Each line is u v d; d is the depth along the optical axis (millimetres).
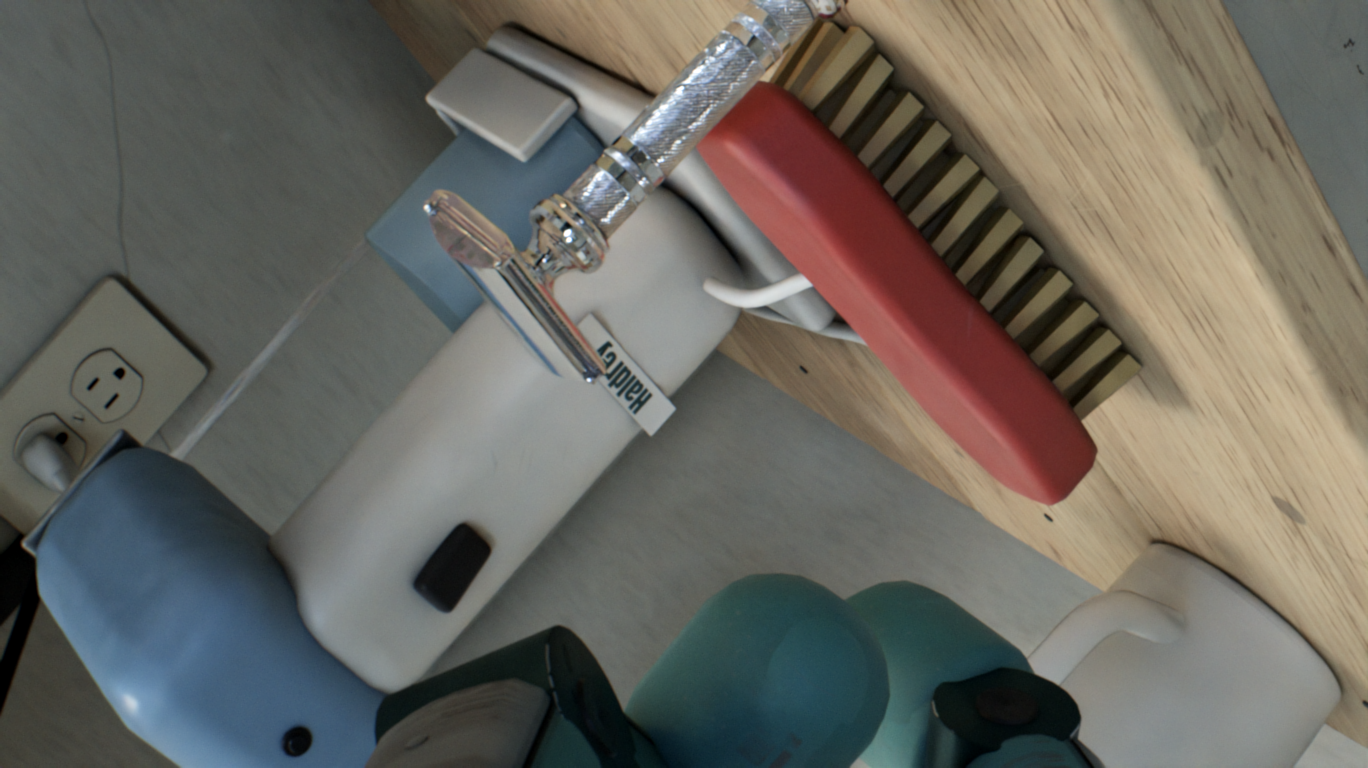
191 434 827
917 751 239
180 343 904
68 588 617
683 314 672
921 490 1008
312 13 906
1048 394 509
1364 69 494
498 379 640
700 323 678
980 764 230
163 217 885
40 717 908
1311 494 528
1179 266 463
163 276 893
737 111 468
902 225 482
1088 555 762
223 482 945
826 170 469
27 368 854
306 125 922
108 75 846
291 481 971
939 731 234
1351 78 492
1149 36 394
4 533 871
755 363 923
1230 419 524
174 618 587
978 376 499
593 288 652
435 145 972
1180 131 409
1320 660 646
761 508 1042
